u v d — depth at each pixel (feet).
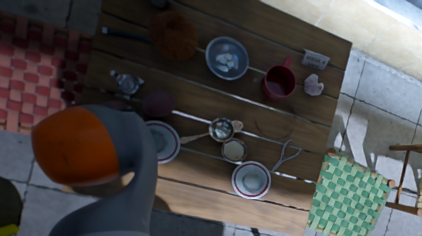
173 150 2.988
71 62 3.411
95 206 1.726
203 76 3.025
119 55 2.785
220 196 3.224
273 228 3.451
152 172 1.986
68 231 1.643
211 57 2.972
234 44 2.993
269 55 3.198
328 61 3.257
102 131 1.826
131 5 2.765
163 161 2.958
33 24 3.266
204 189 3.164
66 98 3.439
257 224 3.387
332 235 4.706
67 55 3.391
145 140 1.970
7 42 3.217
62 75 3.405
